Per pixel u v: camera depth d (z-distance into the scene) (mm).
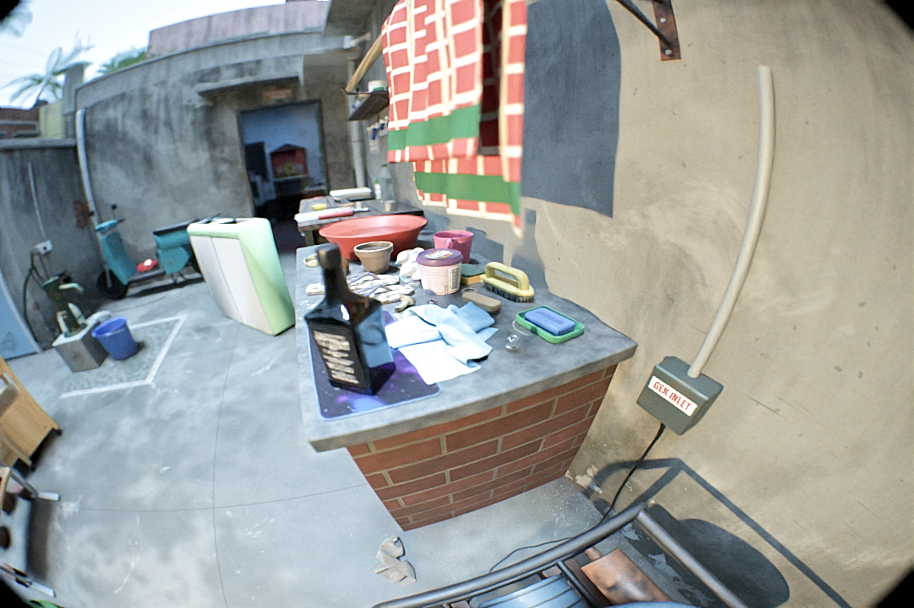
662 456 567
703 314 450
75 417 1004
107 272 2347
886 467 126
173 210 2751
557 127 615
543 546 710
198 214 2904
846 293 226
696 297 456
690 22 243
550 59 533
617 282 615
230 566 562
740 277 352
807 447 271
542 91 603
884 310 175
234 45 2036
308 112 5097
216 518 733
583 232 663
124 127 1995
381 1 1244
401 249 1132
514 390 505
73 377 1317
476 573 637
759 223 307
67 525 405
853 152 160
